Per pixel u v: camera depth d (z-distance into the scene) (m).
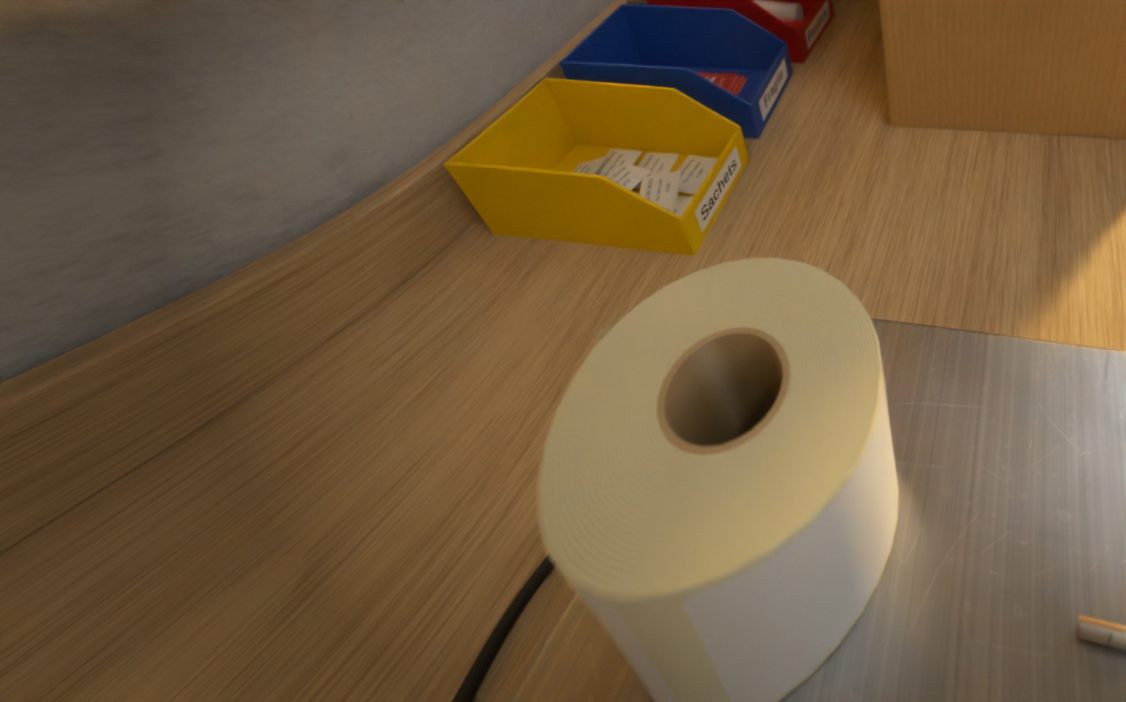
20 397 0.368
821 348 0.230
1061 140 0.571
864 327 0.237
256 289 0.402
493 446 0.371
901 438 0.306
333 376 0.415
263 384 0.417
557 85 0.528
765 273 0.257
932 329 0.352
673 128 0.540
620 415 0.212
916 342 0.346
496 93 0.542
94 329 0.395
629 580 0.179
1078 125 0.567
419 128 0.483
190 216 0.403
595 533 0.188
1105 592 0.260
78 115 0.378
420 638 0.321
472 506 0.352
